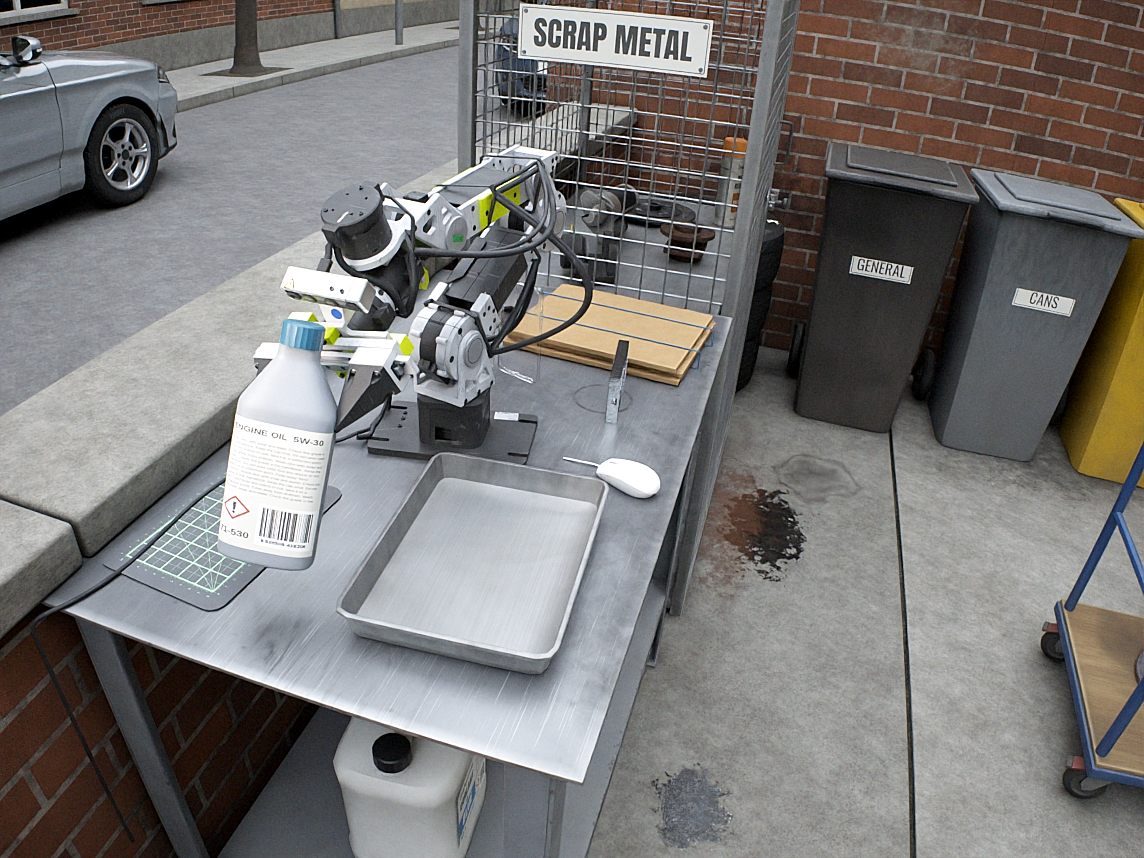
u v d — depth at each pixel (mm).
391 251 814
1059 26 2546
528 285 1078
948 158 2895
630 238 2131
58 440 939
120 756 981
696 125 3112
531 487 998
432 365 996
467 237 934
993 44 2649
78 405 1010
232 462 746
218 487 977
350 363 771
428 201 845
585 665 780
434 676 756
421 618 814
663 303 1761
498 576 875
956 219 2441
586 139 2442
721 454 2646
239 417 737
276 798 1312
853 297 2684
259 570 857
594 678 767
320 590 843
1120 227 2275
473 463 1003
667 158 3210
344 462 1045
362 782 1084
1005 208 2348
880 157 2642
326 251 783
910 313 2648
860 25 2756
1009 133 2782
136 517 913
